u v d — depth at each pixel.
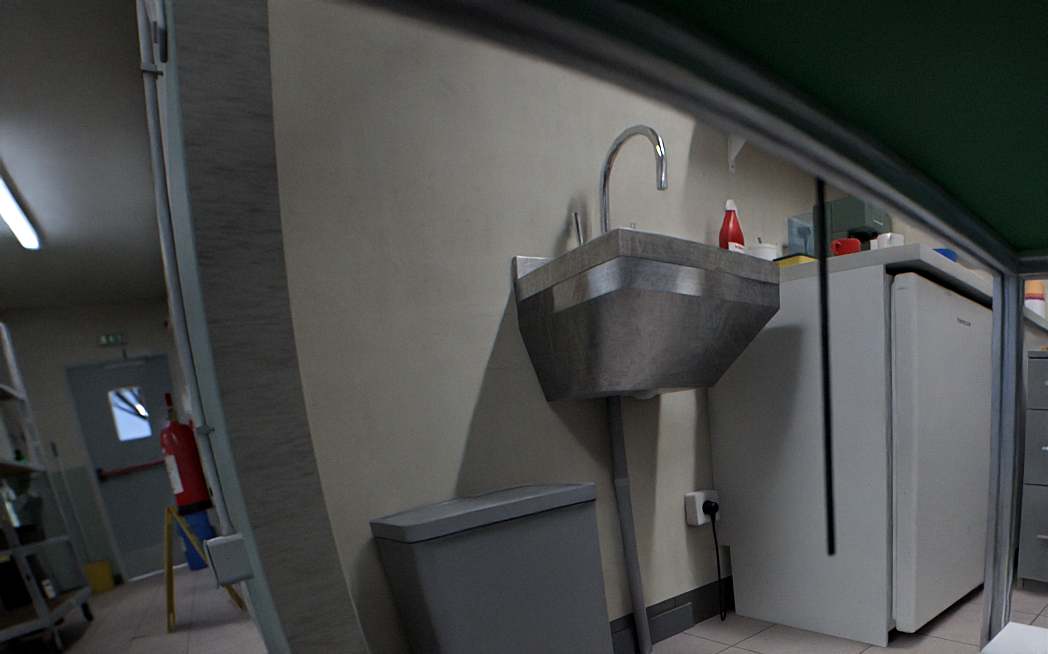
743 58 0.235
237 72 0.308
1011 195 0.456
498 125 0.760
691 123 1.099
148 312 2.974
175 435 1.494
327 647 0.578
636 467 1.278
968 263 1.977
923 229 0.486
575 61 0.186
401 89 0.604
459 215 0.773
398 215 0.689
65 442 2.693
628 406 1.215
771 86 0.258
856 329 1.119
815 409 1.247
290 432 0.488
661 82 0.222
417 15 0.131
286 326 0.450
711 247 0.876
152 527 3.493
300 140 0.522
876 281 1.053
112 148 1.358
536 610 0.865
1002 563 0.819
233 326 0.403
